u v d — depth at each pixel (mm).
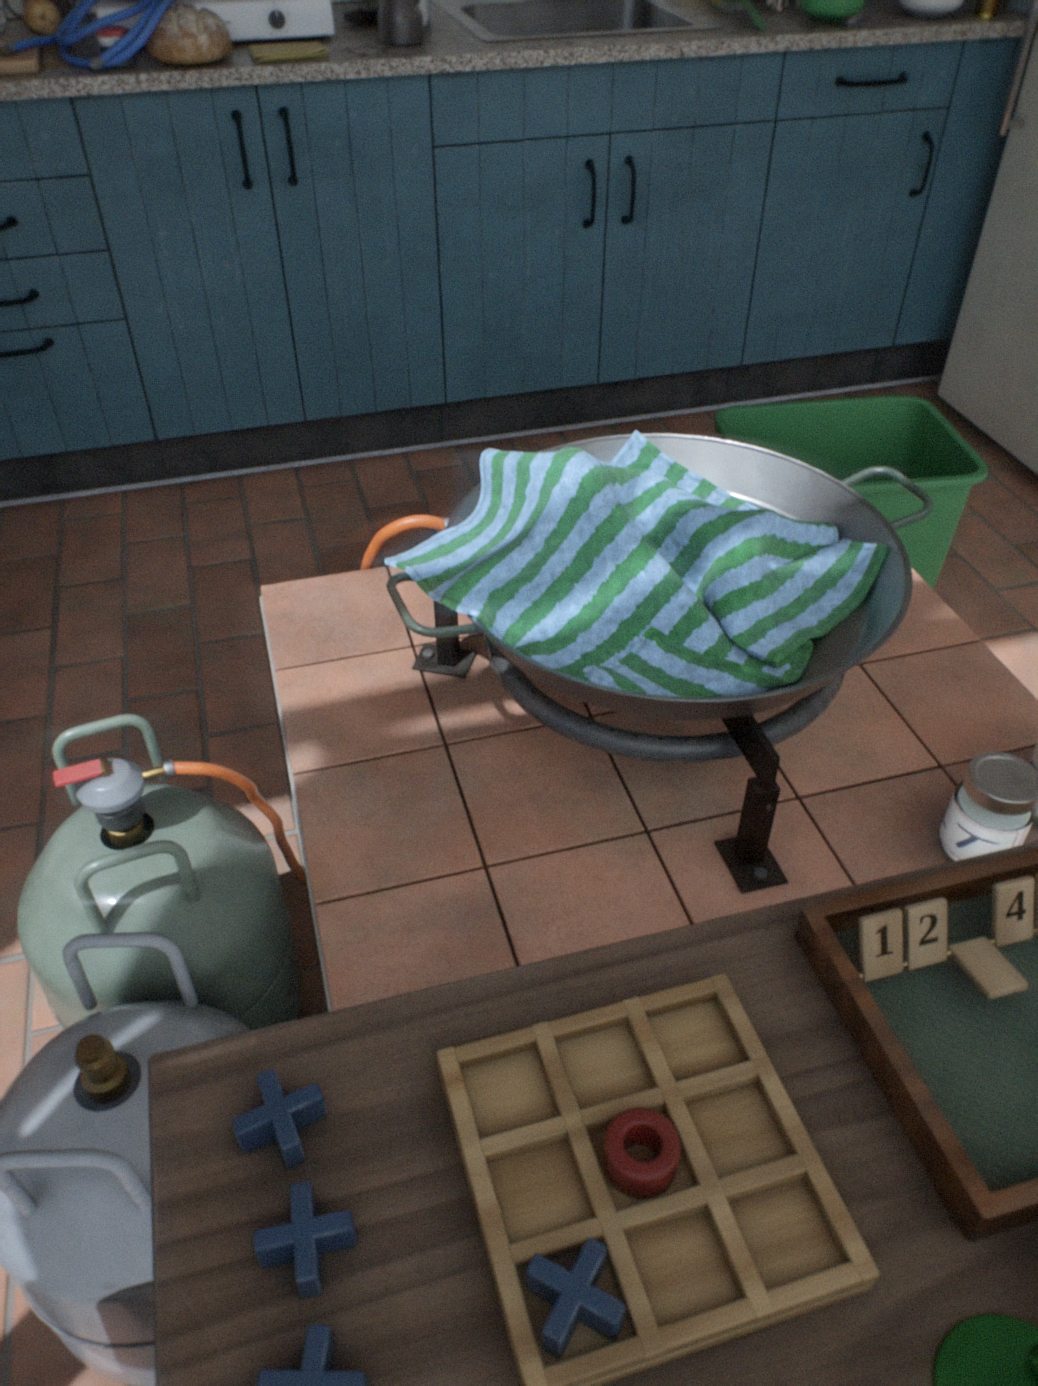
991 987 696
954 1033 701
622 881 937
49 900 1186
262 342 2441
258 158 2198
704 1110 658
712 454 1146
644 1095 653
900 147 2561
